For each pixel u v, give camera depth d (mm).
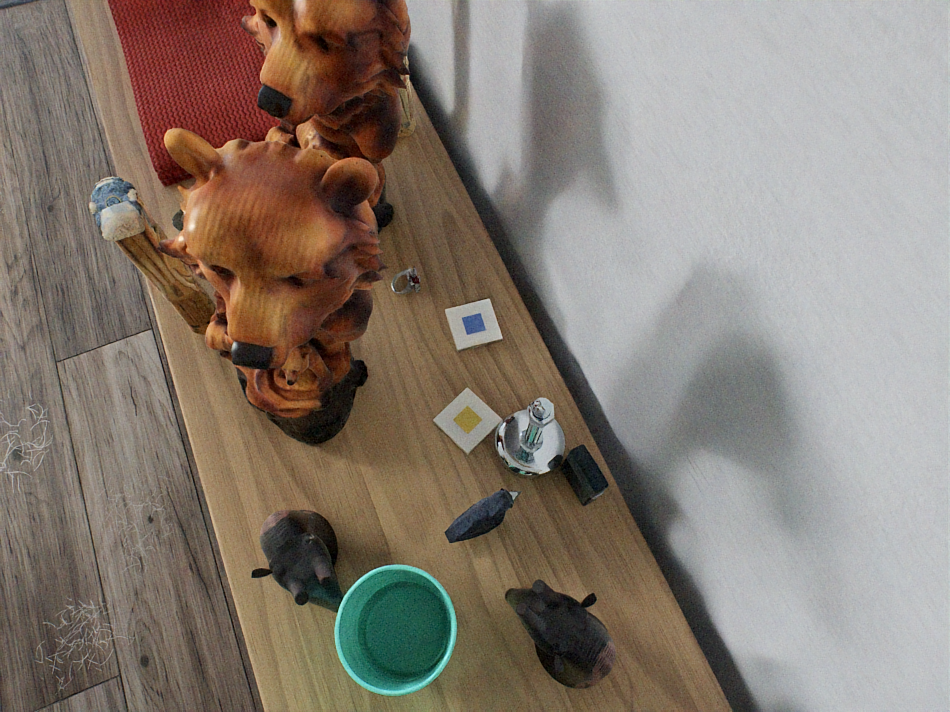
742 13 256
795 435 325
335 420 550
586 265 497
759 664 465
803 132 249
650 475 531
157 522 1002
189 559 982
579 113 416
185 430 1057
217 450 560
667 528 539
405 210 653
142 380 1089
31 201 1221
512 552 530
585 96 401
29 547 987
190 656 932
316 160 328
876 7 203
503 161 589
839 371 278
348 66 406
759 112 267
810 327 285
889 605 304
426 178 668
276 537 454
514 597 463
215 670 926
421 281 623
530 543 533
